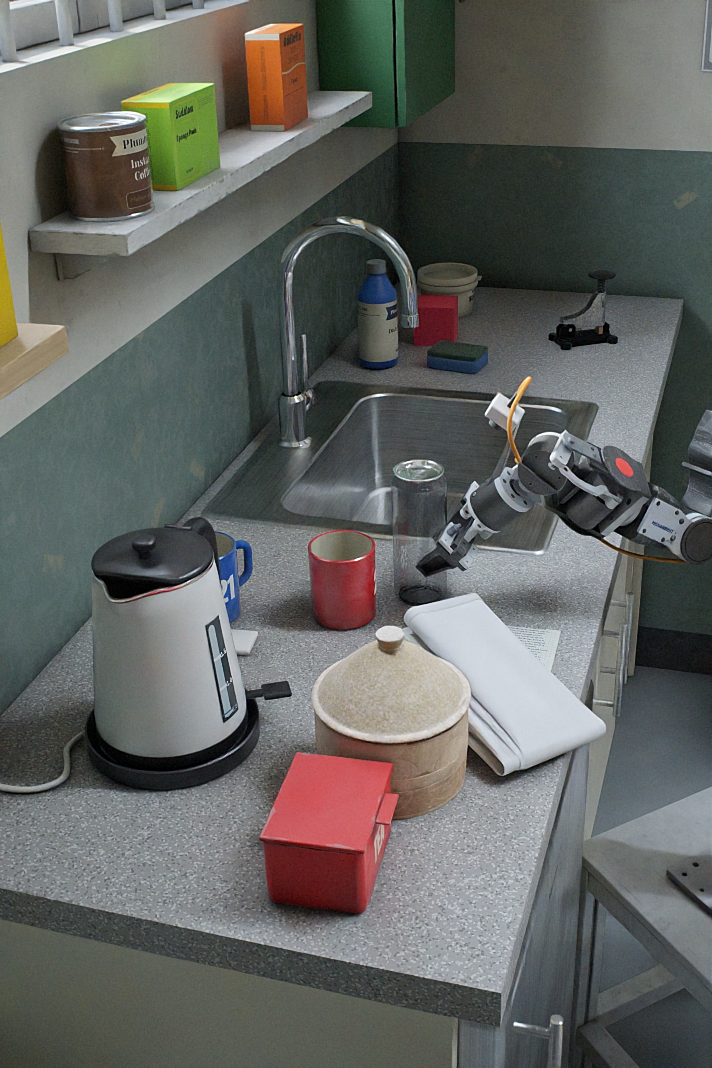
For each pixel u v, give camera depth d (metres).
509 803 1.244
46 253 1.389
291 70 1.782
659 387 2.181
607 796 2.642
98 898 1.146
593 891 1.806
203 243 1.781
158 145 1.459
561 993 1.602
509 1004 1.112
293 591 1.616
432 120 2.614
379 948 1.083
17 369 1.026
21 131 1.314
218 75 1.765
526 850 1.184
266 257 2.015
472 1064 1.119
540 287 2.709
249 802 1.258
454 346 2.299
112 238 1.321
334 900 1.115
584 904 1.834
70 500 1.501
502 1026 1.094
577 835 1.558
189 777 1.274
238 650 1.487
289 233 2.102
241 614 1.571
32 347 1.045
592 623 1.527
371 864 1.126
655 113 2.481
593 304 2.362
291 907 1.129
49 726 1.379
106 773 1.295
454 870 1.164
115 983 1.175
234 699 1.300
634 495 1.478
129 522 1.656
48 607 1.478
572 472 1.481
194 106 1.495
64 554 1.501
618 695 1.995
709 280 2.598
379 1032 1.100
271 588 1.625
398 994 1.071
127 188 1.354
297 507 1.905
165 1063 1.209
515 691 1.337
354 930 1.102
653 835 1.838
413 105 2.172
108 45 1.465
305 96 1.853
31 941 1.183
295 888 1.119
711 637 2.968
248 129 1.805
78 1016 1.215
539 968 1.304
